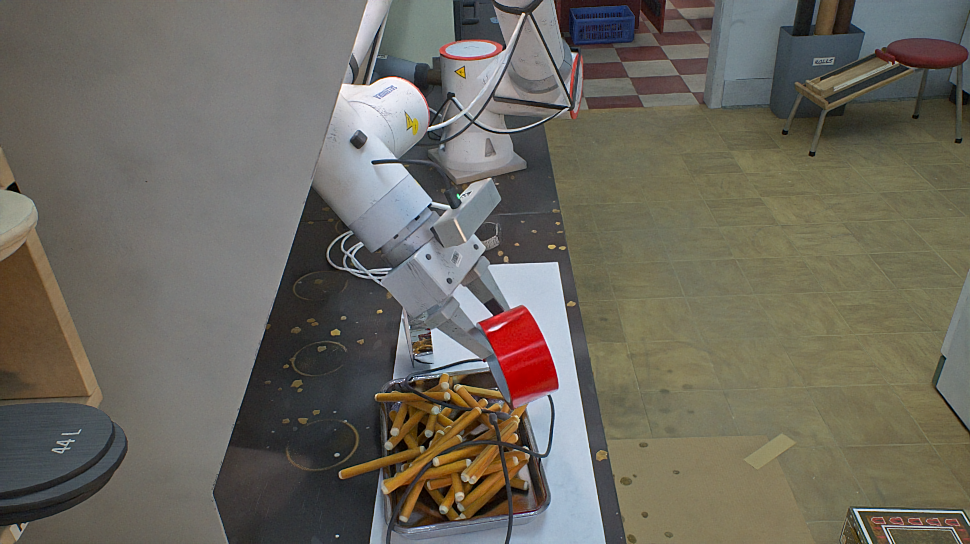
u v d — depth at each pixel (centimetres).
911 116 397.0
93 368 64.0
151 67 50.8
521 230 132.0
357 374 101.6
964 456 205.4
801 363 238.7
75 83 51.3
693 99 430.5
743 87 411.8
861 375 233.2
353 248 128.7
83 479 42.8
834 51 382.3
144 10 48.9
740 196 332.0
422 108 84.2
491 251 126.6
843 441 211.1
